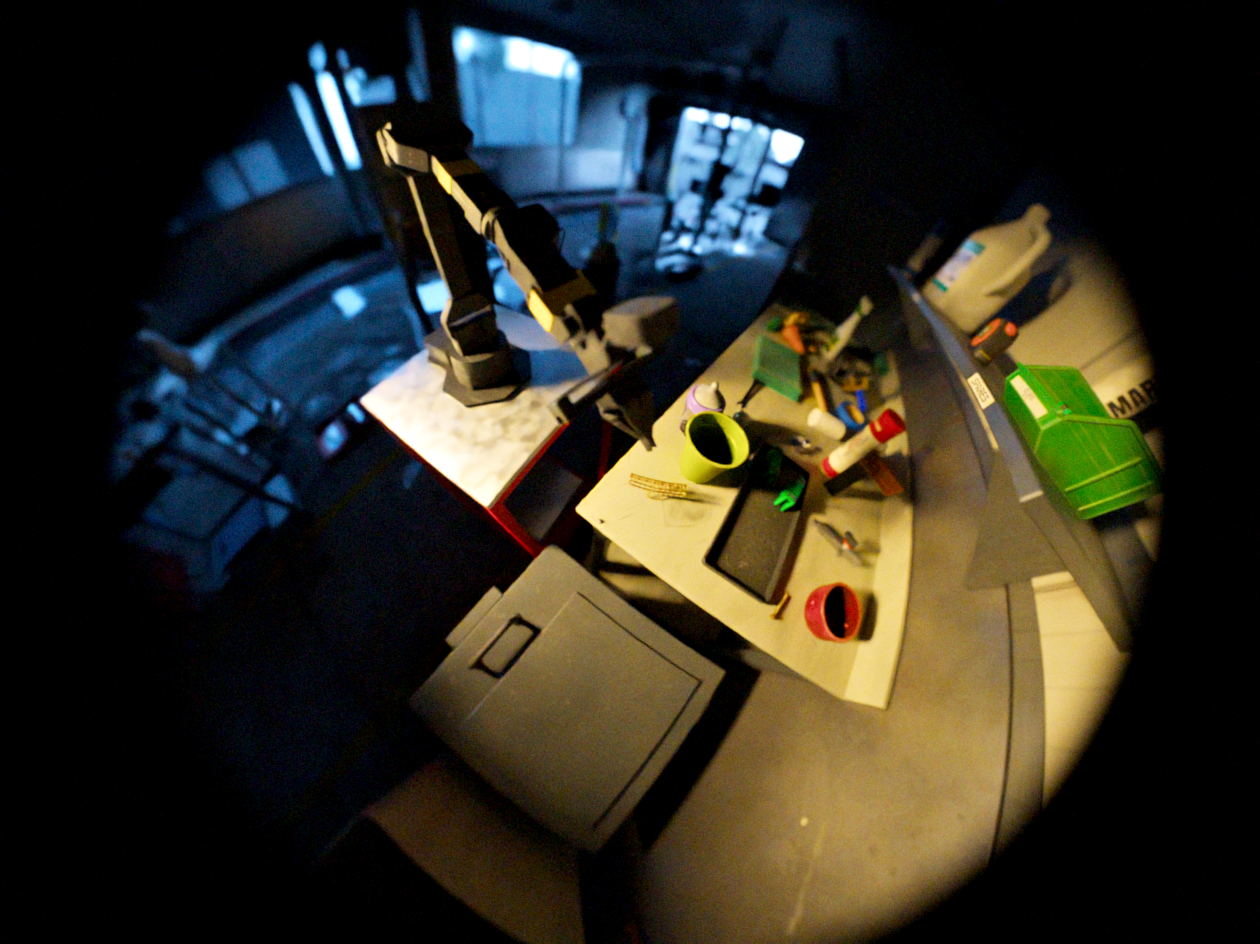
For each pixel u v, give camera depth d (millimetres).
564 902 204
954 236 632
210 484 867
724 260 3842
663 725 462
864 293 1101
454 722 395
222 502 859
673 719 471
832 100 2434
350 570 976
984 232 241
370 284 2274
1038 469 103
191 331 1295
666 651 553
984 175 399
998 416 143
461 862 192
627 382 271
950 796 116
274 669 626
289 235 1850
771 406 677
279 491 905
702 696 510
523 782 357
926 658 268
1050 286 234
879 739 243
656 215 4984
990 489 183
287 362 1487
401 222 1057
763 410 662
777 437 623
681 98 3297
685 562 442
